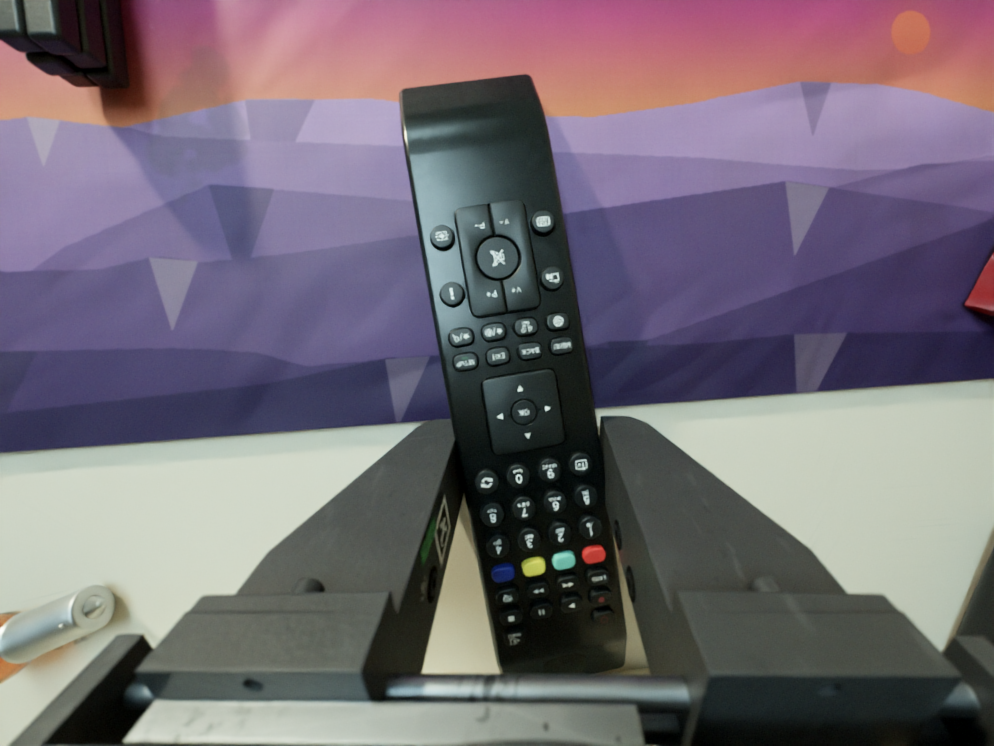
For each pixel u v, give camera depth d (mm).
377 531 86
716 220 145
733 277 147
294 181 133
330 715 55
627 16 139
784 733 57
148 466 137
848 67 146
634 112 141
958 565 164
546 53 137
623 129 141
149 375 133
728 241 146
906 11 146
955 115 150
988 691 56
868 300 151
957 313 154
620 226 142
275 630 59
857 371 152
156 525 139
